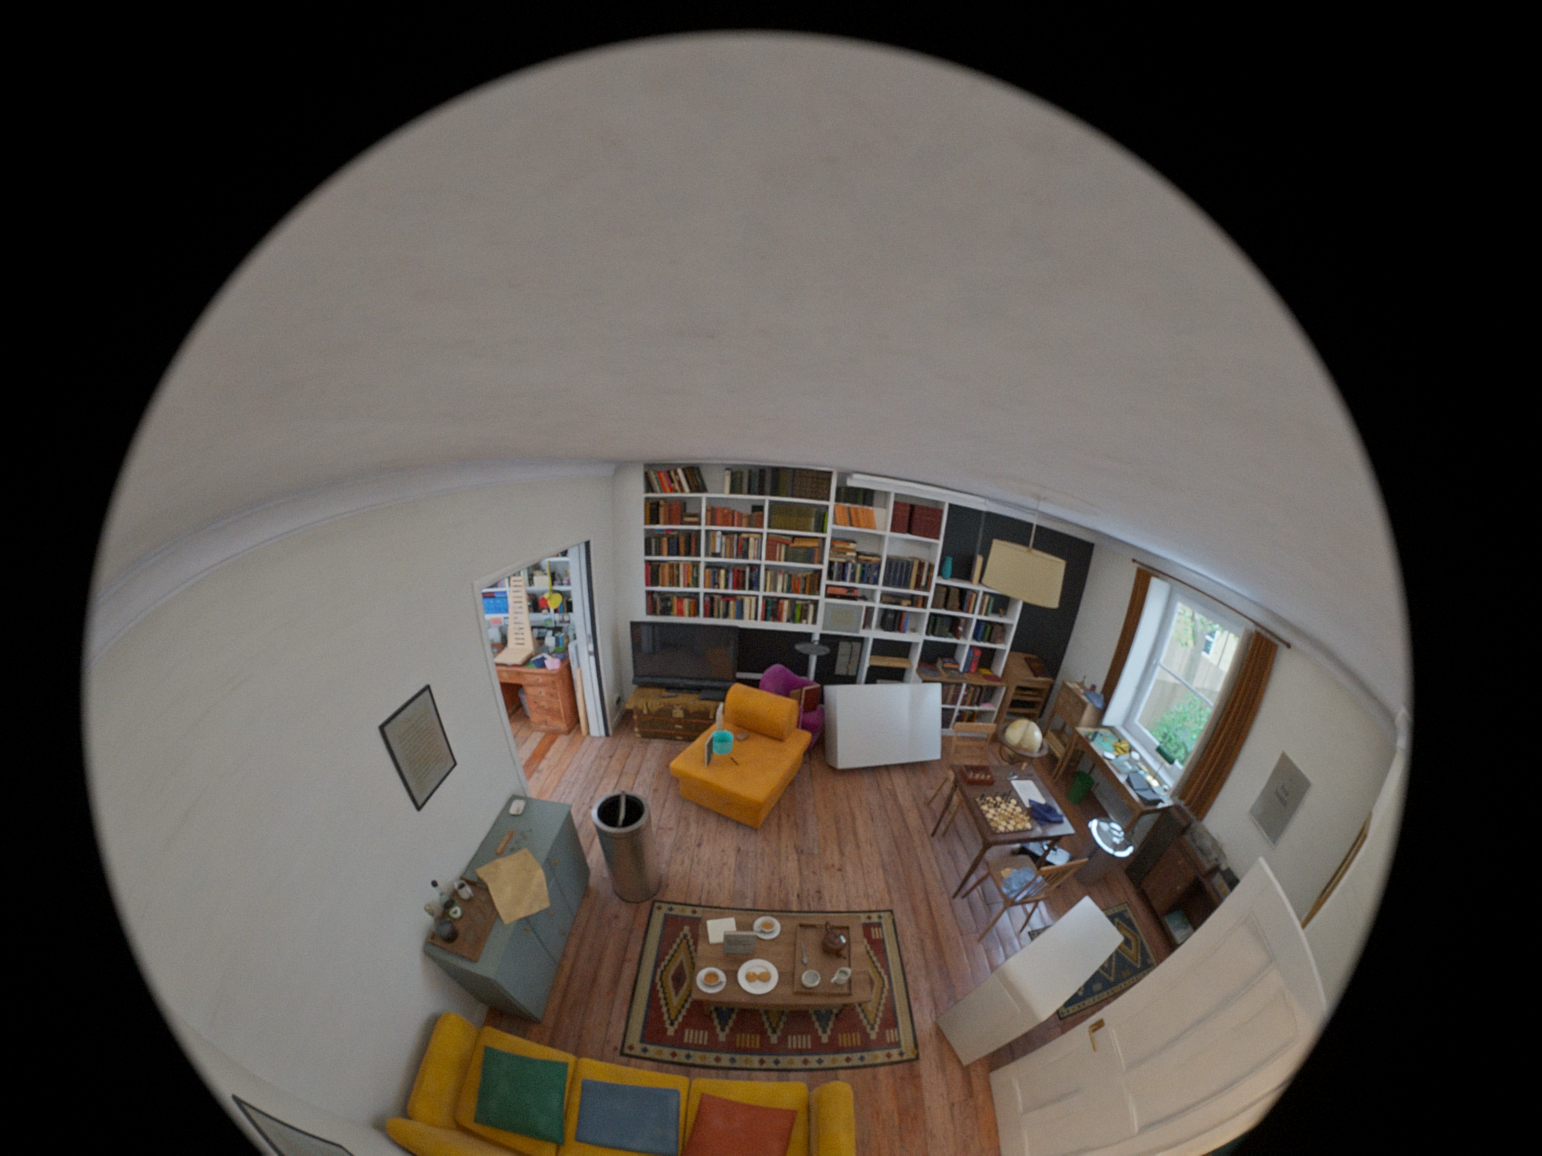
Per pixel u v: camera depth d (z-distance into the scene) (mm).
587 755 3974
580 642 3744
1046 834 2245
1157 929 1957
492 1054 1161
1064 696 3798
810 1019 1916
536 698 4062
